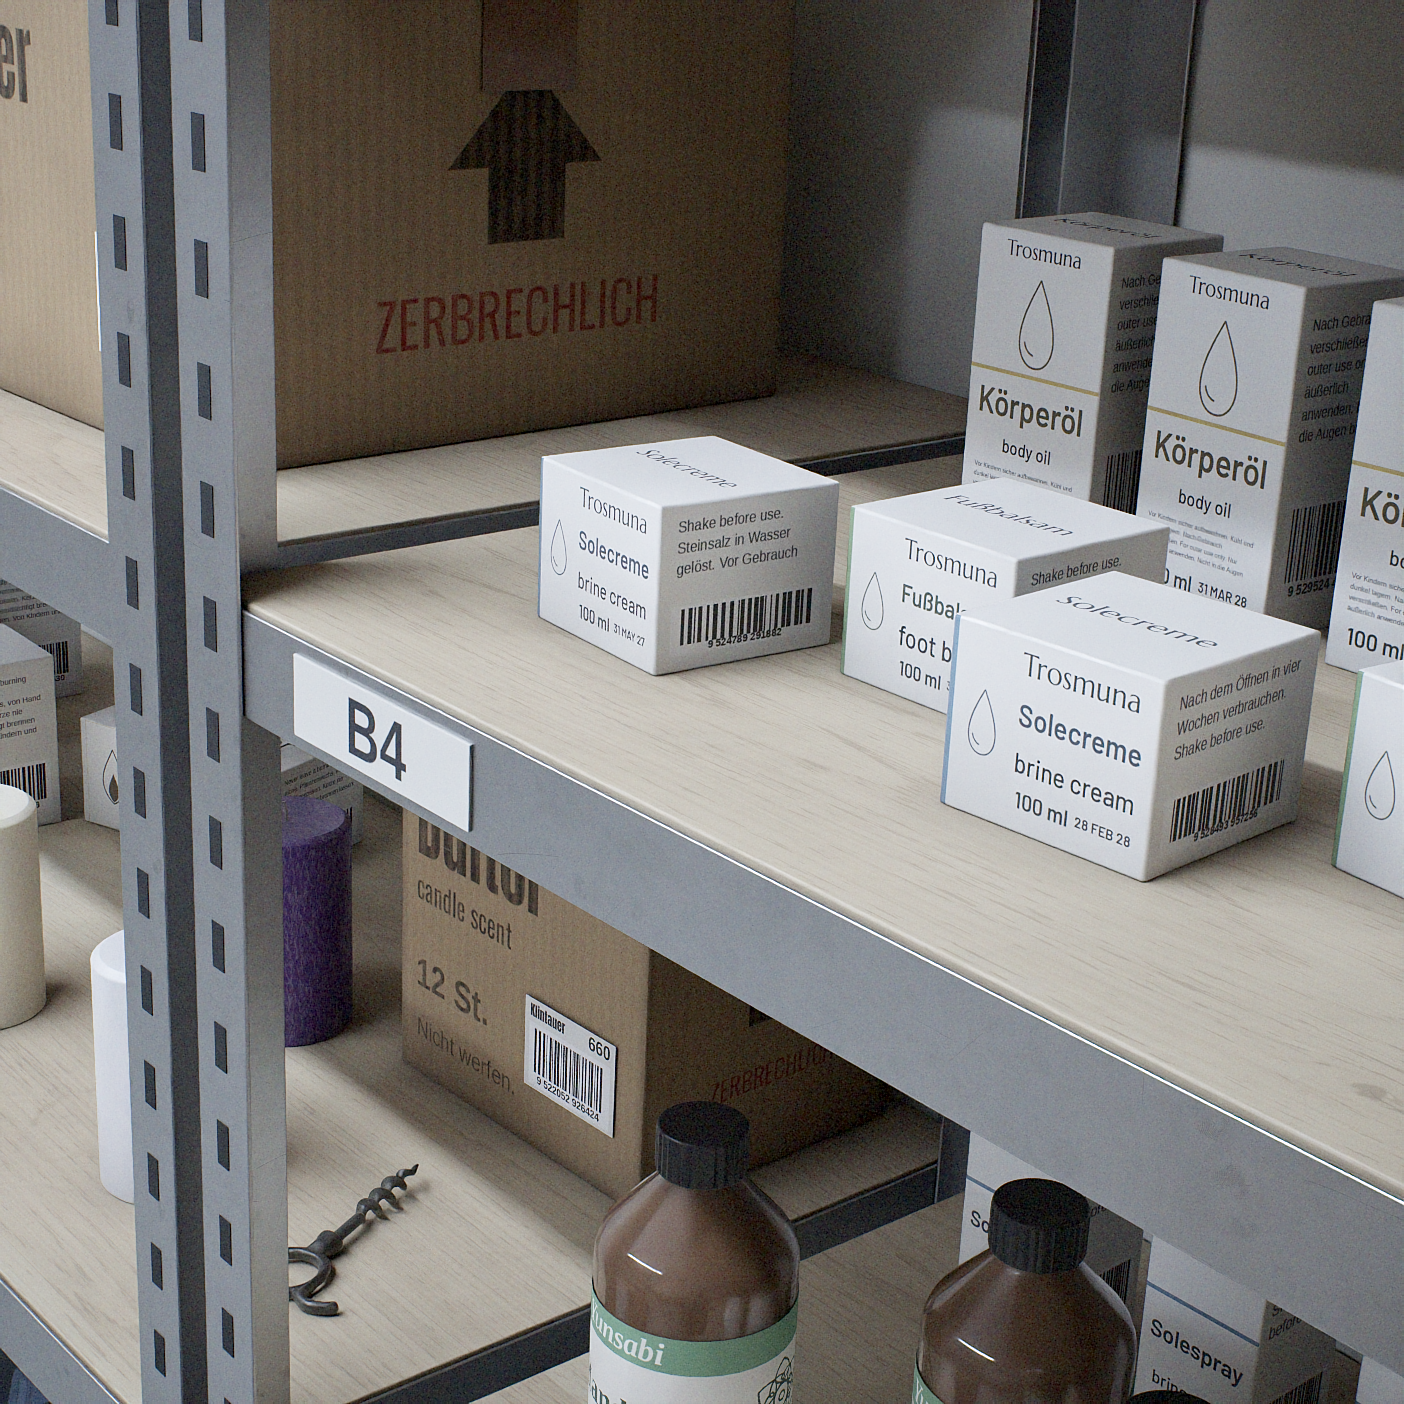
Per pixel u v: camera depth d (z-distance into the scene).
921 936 0.595
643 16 1.043
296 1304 1.103
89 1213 1.167
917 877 0.629
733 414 1.118
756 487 0.776
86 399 1.038
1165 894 0.626
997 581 0.719
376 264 0.990
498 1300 1.113
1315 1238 0.511
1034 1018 0.563
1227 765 0.644
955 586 0.733
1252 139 1.031
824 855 0.640
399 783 0.759
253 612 0.819
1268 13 1.014
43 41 1.007
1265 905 0.622
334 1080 1.300
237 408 0.835
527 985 1.218
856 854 0.642
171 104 0.789
